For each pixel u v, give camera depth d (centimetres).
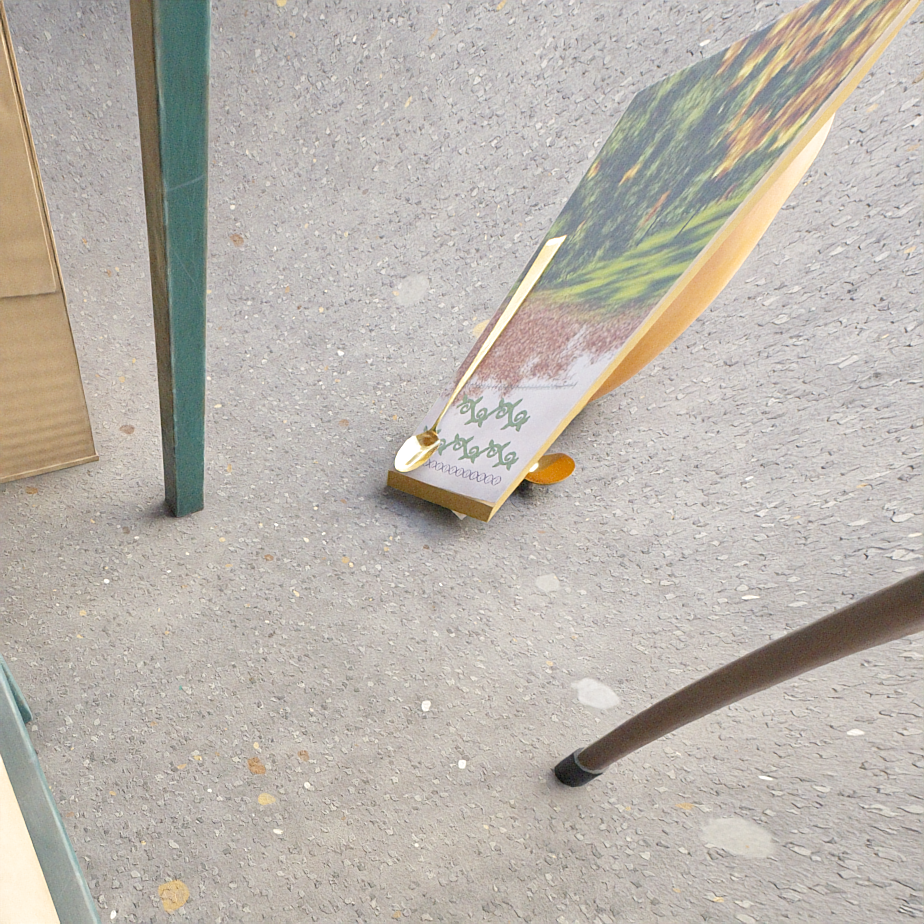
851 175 55.0
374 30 68.9
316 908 31.6
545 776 35.6
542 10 66.7
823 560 42.2
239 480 49.0
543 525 46.0
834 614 24.9
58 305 41.7
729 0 63.0
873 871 33.0
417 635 40.9
